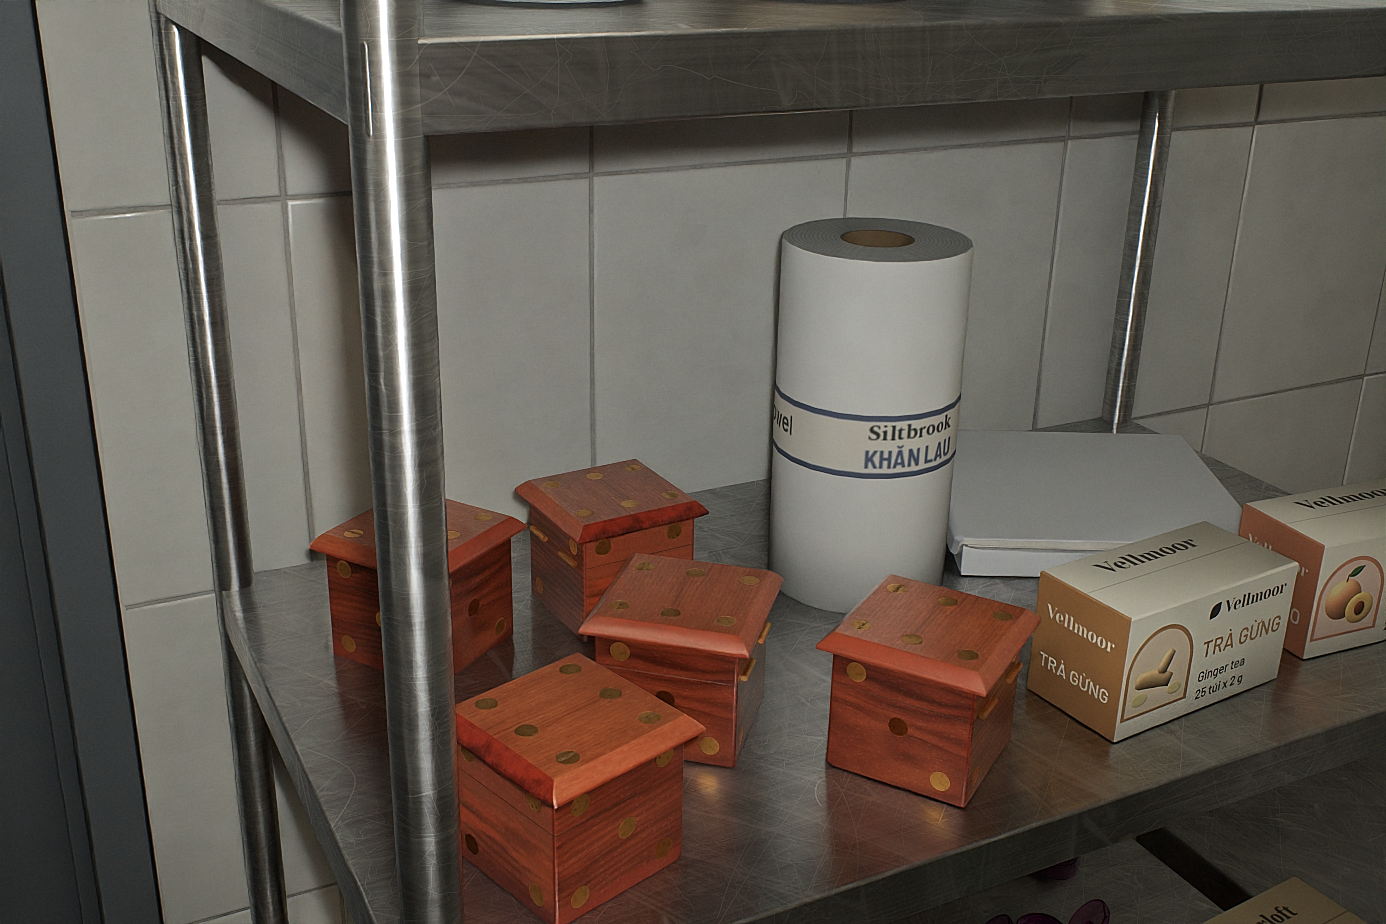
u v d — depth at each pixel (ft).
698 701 2.438
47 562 2.986
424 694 1.726
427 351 1.585
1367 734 2.695
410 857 1.814
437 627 1.706
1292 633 2.869
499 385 3.268
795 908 2.153
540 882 2.085
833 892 2.181
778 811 2.361
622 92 1.591
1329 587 2.809
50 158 2.692
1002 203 3.749
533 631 2.896
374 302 1.552
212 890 3.369
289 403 3.059
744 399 3.586
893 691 2.372
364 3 1.435
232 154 2.837
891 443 2.847
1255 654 2.718
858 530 2.916
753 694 2.570
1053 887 4.139
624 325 3.362
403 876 1.831
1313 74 2.060
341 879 2.273
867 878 2.210
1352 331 4.551
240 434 3.034
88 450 2.902
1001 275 3.829
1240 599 2.631
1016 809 2.380
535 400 3.322
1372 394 4.703
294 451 3.100
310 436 3.105
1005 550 3.140
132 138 2.744
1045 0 2.069
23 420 2.972
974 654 2.332
